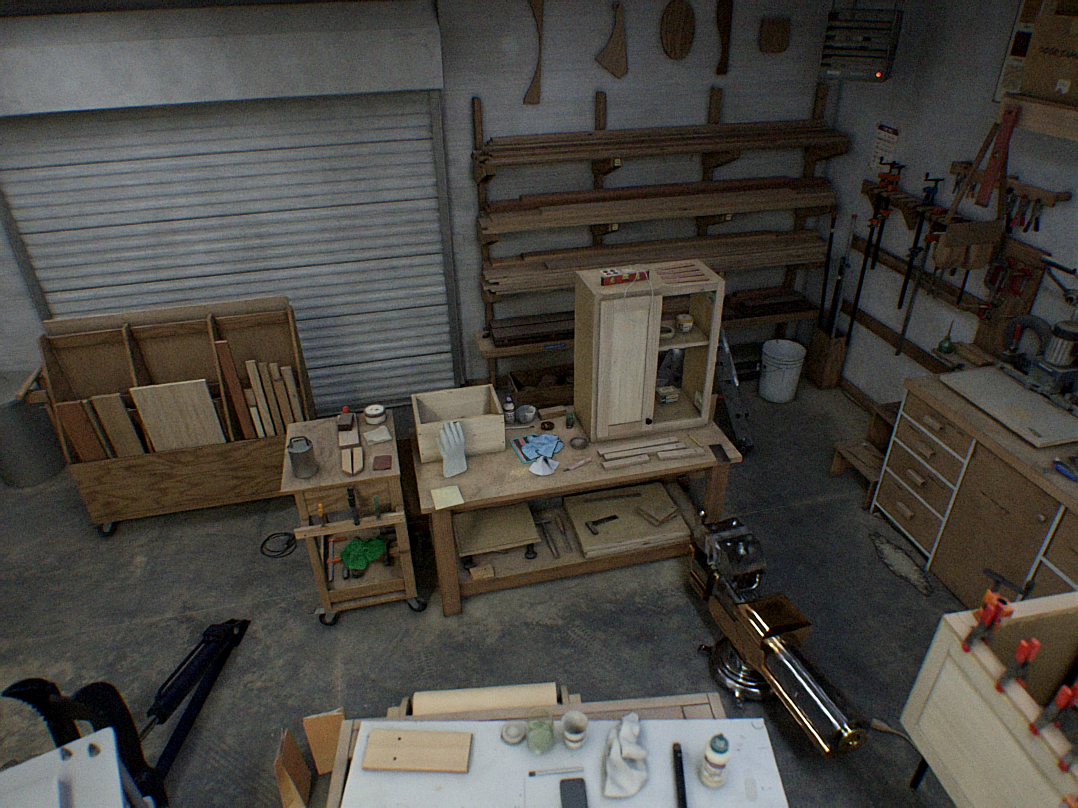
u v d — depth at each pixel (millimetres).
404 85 3893
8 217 3926
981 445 3205
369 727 2126
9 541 3937
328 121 4148
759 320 5120
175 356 3851
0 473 4490
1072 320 3187
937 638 1944
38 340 3512
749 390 5278
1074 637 2011
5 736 2900
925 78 4076
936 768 1996
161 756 2820
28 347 4389
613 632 3360
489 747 2068
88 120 3837
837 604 3486
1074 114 2620
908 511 3725
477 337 4922
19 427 4185
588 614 3457
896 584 3592
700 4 4326
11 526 4047
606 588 3602
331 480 2976
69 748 1948
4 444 4188
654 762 2021
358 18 3702
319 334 4754
